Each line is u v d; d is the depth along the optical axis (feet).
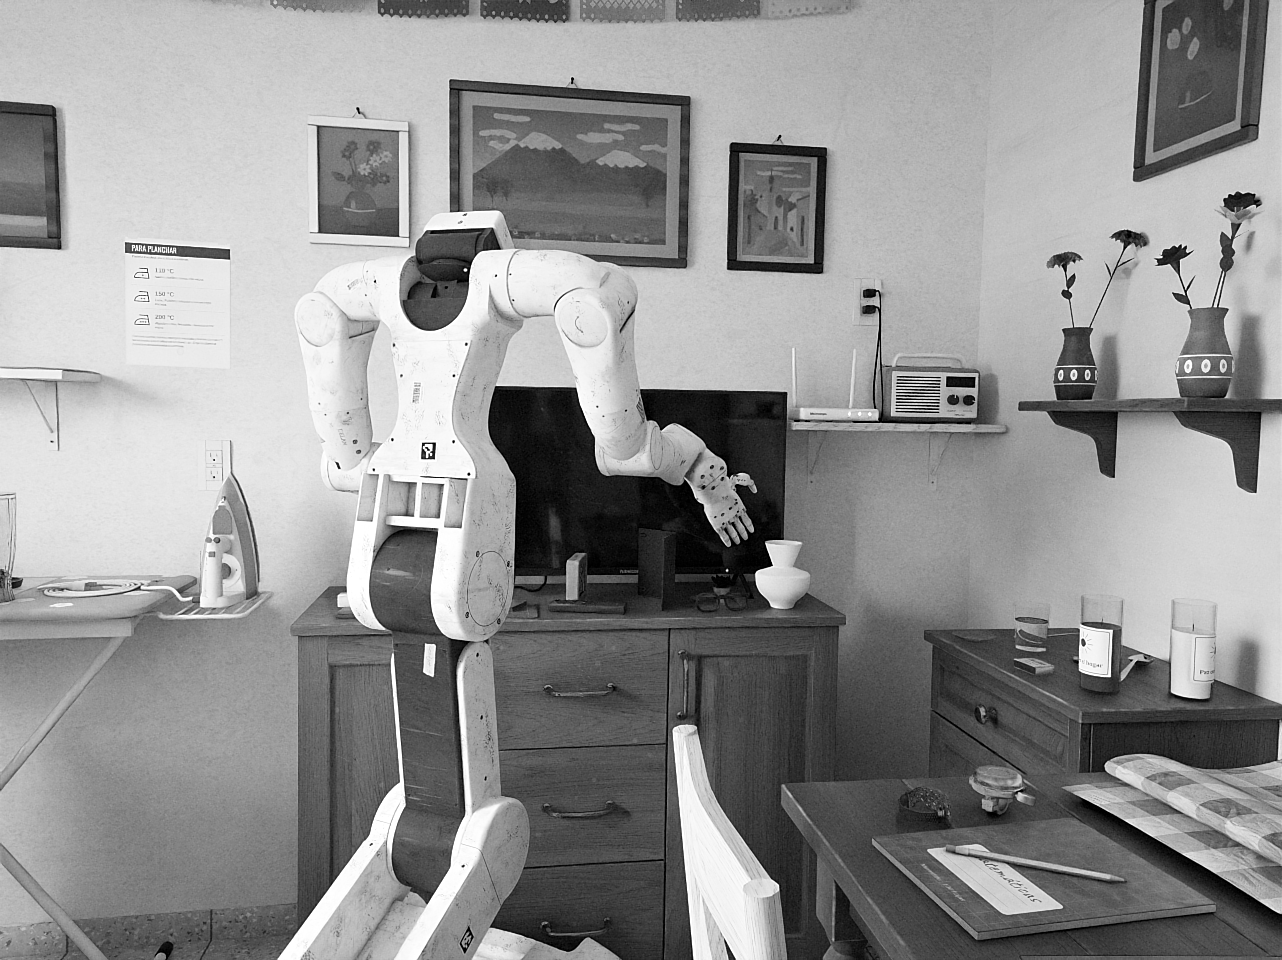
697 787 3.008
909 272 7.850
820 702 6.584
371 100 7.137
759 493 7.237
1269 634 5.005
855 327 7.812
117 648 7.123
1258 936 3.010
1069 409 5.762
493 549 4.603
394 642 4.700
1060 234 6.843
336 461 5.239
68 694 6.428
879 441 7.907
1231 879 3.275
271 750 7.336
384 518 4.628
